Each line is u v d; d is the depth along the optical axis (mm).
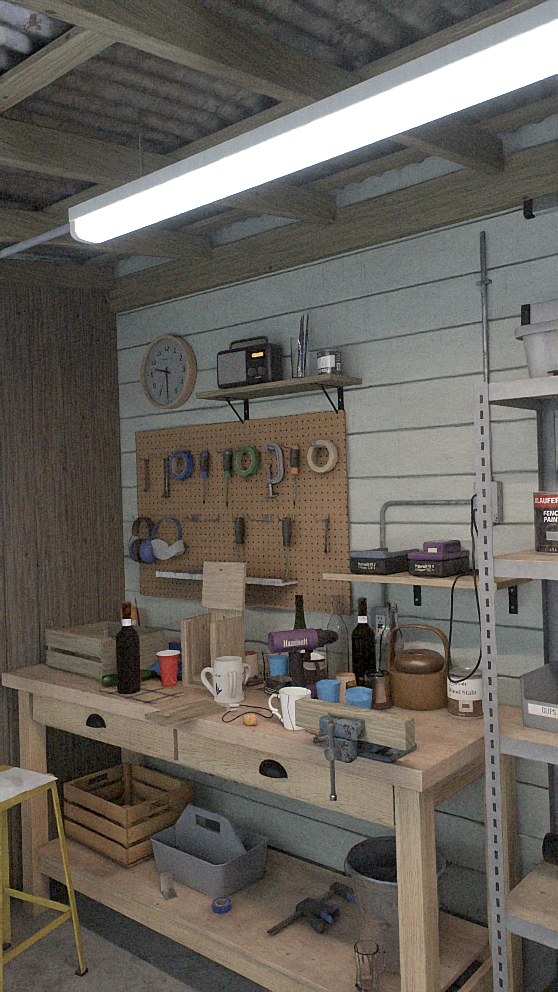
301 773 2100
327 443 2651
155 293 3225
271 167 1335
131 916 2593
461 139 2052
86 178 1883
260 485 2897
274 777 2130
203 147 2030
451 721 2168
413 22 1542
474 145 2109
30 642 3094
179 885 2625
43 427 3158
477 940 2264
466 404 2386
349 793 2000
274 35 1545
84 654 3108
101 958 2654
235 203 2253
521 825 2306
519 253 2269
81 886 2768
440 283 2433
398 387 2538
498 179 2264
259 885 2607
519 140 2263
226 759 2280
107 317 3414
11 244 2945
